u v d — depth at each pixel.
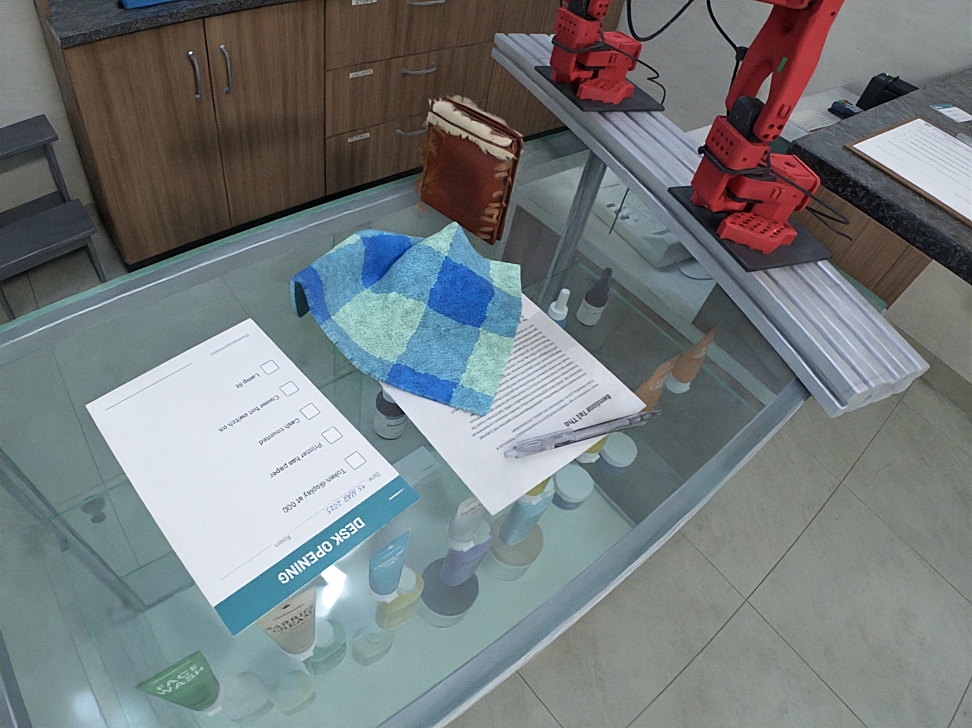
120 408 0.404
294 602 0.433
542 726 1.123
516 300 0.500
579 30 0.627
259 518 0.360
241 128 1.705
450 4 1.804
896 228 0.543
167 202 1.731
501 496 0.385
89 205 1.996
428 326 0.471
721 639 1.255
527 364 0.462
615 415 0.435
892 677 1.191
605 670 1.204
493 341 0.469
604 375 0.460
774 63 0.405
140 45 1.346
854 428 1.704
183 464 0.380
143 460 0.379
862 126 0.669
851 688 1.175
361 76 1.822
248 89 1.624
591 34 0.634
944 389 1.835
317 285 0.437
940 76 1.481
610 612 1.293
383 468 0.391
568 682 1.185
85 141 1.505
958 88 0.898
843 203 0.582
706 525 1.454
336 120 1.894
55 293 1.830
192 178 1.726
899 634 1.262
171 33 1.372
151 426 0.397
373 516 0.368
